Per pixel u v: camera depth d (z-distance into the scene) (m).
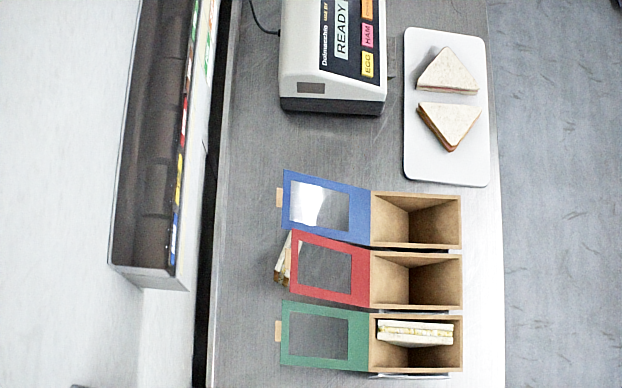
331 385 1.129
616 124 2.248
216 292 1.112
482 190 1.227
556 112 2.255
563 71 2.303
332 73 1.126
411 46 1.296
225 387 1.126
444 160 1.230
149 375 0.785
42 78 0.427
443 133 1.211
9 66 0.368
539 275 2.090
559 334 2.034
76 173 0.511
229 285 1.176
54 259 0.464
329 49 1.134
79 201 0.521
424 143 1.239
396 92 1.281
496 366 1.135
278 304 1.167
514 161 2.201
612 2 2.403
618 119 2.254
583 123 2.245
